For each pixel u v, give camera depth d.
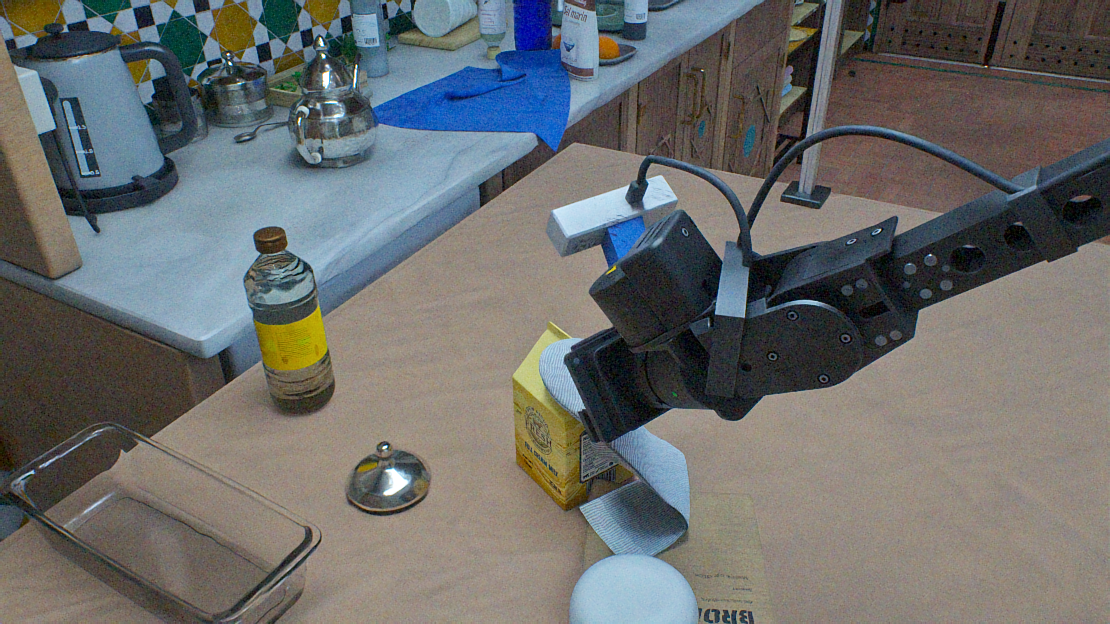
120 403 1.144
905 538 0.739
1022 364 0.946
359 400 0.909
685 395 0.535
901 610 0.677
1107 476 0.798
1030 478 0.798
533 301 1.070
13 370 1.274
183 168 1.373
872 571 0.709
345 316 1.047
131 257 1.126
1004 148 3.734
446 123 1.522
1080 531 0.743
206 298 1.037
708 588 0.692
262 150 1.433
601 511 0.755
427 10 1.926
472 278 1.120
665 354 0.545
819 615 0.674
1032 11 4.475
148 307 1.022
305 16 1.771
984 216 0.428
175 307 1.021
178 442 0.857
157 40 1.498
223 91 1.485
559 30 2.042
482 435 0.859
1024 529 0.745
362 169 1.360
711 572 0.705
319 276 1.104
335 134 1.307
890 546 0.731
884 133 0.440
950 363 0.949
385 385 0.930
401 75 1.766
